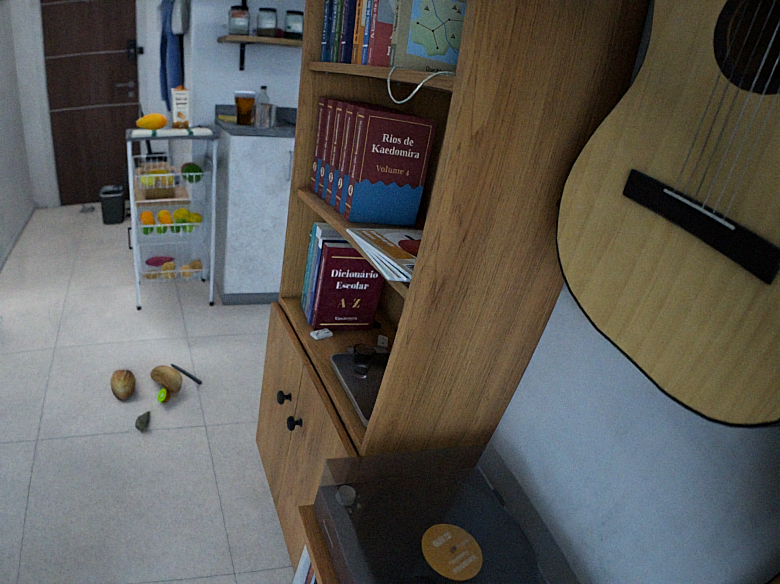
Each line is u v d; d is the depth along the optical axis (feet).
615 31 0.997
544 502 2.212
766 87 0.473
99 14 8.707
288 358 3.643
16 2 8.075
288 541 4.095
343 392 2.966
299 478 3.641
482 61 1.170
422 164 2.392
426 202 2.887
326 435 2.979
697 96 0.675
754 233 0.641
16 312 7.695
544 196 1.555
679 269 0.916
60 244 10.008
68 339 7.020
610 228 1.142
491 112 1.310
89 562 4.296
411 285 1.889
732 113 0.597
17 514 4.666
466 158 1.447
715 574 1.155
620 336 1.189
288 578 4.205
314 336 3.408
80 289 8.262
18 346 6.907
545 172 1.476
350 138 2.420
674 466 1.375
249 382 6.263
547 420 2.153
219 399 5.999
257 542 4.486
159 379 5.972
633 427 1.588
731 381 0.800
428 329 2.018
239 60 5.827
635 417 1.573
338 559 2.221
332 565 2.361
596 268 1.241
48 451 5.314
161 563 4.310
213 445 5.412
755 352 0.714
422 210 2.957
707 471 1.211
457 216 1.624
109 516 4.681
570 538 2.014
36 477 5.030
